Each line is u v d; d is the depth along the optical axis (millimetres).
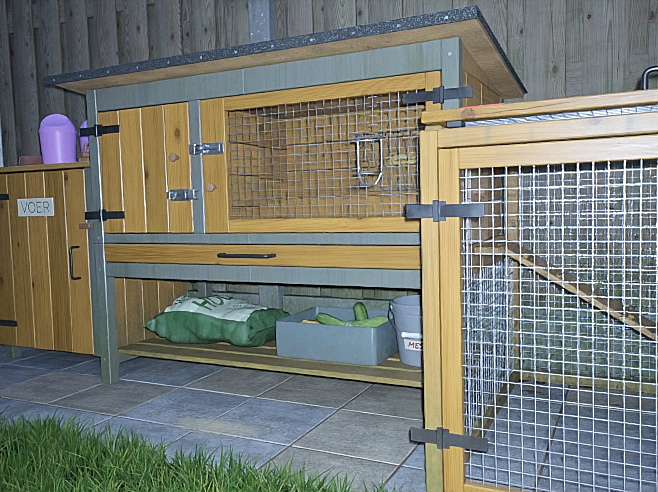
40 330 2488
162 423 1776
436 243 1226
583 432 1624
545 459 1468
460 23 1483
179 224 1995
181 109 1957
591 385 2004
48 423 1637
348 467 1445
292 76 1770
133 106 2044
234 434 1670
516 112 1140
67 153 2456
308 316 2235
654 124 1044
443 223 1217
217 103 1893
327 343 1943
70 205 2362
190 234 1978
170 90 1970
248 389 2070
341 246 1737
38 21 3170
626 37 1994
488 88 1887
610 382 1978
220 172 1907
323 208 2395
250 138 2211
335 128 2347
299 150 2423
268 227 1844
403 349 1898
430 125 1267
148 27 2875
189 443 1620
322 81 1729
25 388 2170
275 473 1425
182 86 1948
